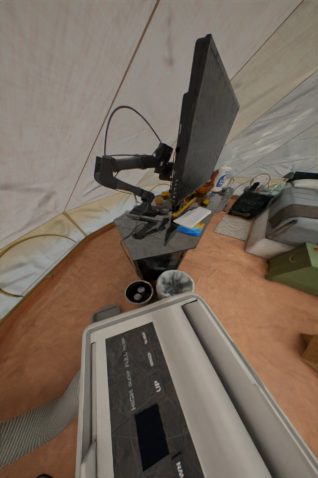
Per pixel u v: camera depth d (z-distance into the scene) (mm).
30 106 211
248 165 1908
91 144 495
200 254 1386
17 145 249
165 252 512
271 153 1618
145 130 592
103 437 169
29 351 730
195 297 331
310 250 901
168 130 705
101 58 240
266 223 1462
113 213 1666
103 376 213
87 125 372
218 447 146
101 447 164
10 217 450
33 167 331
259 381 224
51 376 654
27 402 588
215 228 1807
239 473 129
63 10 154
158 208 759
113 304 948
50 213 823
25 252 849
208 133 418
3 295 764
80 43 194
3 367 677
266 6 347
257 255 1359
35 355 716
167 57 339
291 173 1527
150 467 155
